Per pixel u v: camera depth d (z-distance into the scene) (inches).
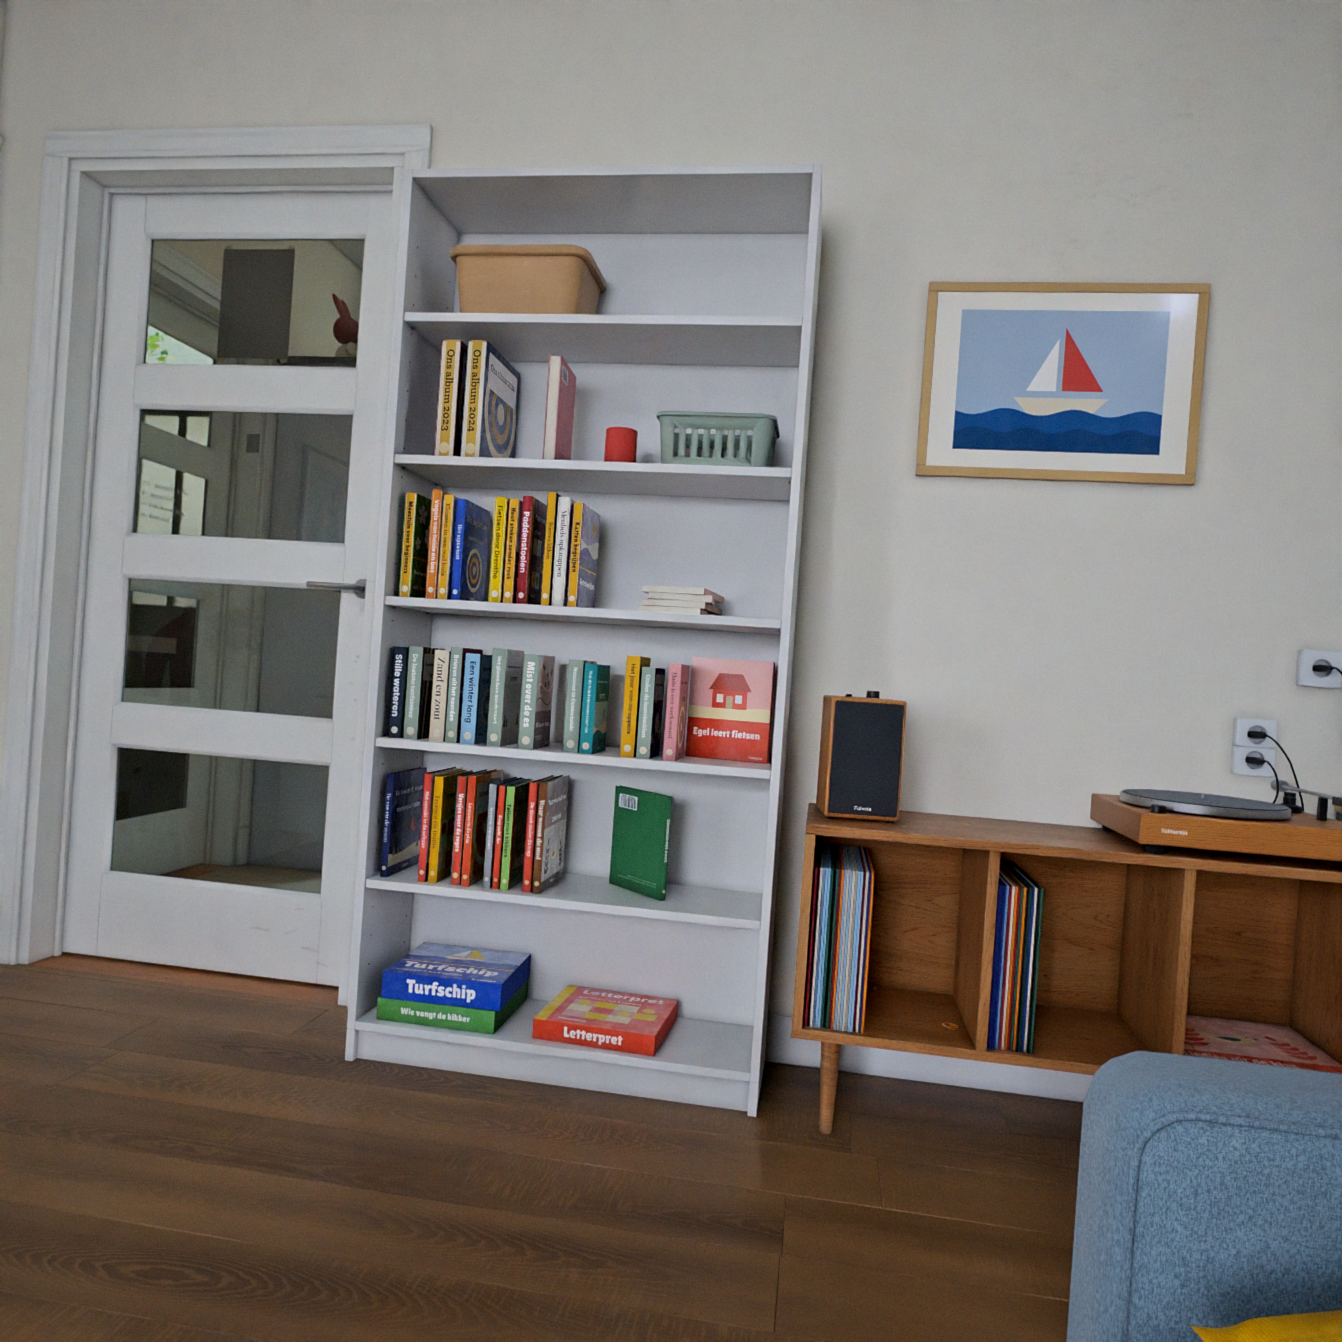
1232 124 87.20
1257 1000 84.32
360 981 86.69
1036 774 89.43
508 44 97.63
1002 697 89.93
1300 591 86.10
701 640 92.84
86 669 109.19
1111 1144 31.03
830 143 92.67
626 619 83.89
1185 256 87.74
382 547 86.07
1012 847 74.25
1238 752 85.92
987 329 89.53
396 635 89.09
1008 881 77.06
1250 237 86.91
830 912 77.19
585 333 86.28
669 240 93.56
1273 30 86.73
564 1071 84.05
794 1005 76.93
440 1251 59.46
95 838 108.89
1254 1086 31.00
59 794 108.09
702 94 94.58
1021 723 89.66
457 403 86.52
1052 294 88.62
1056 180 89.49
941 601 90.83
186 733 107.27
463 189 87.51
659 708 87.05
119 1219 60.47
